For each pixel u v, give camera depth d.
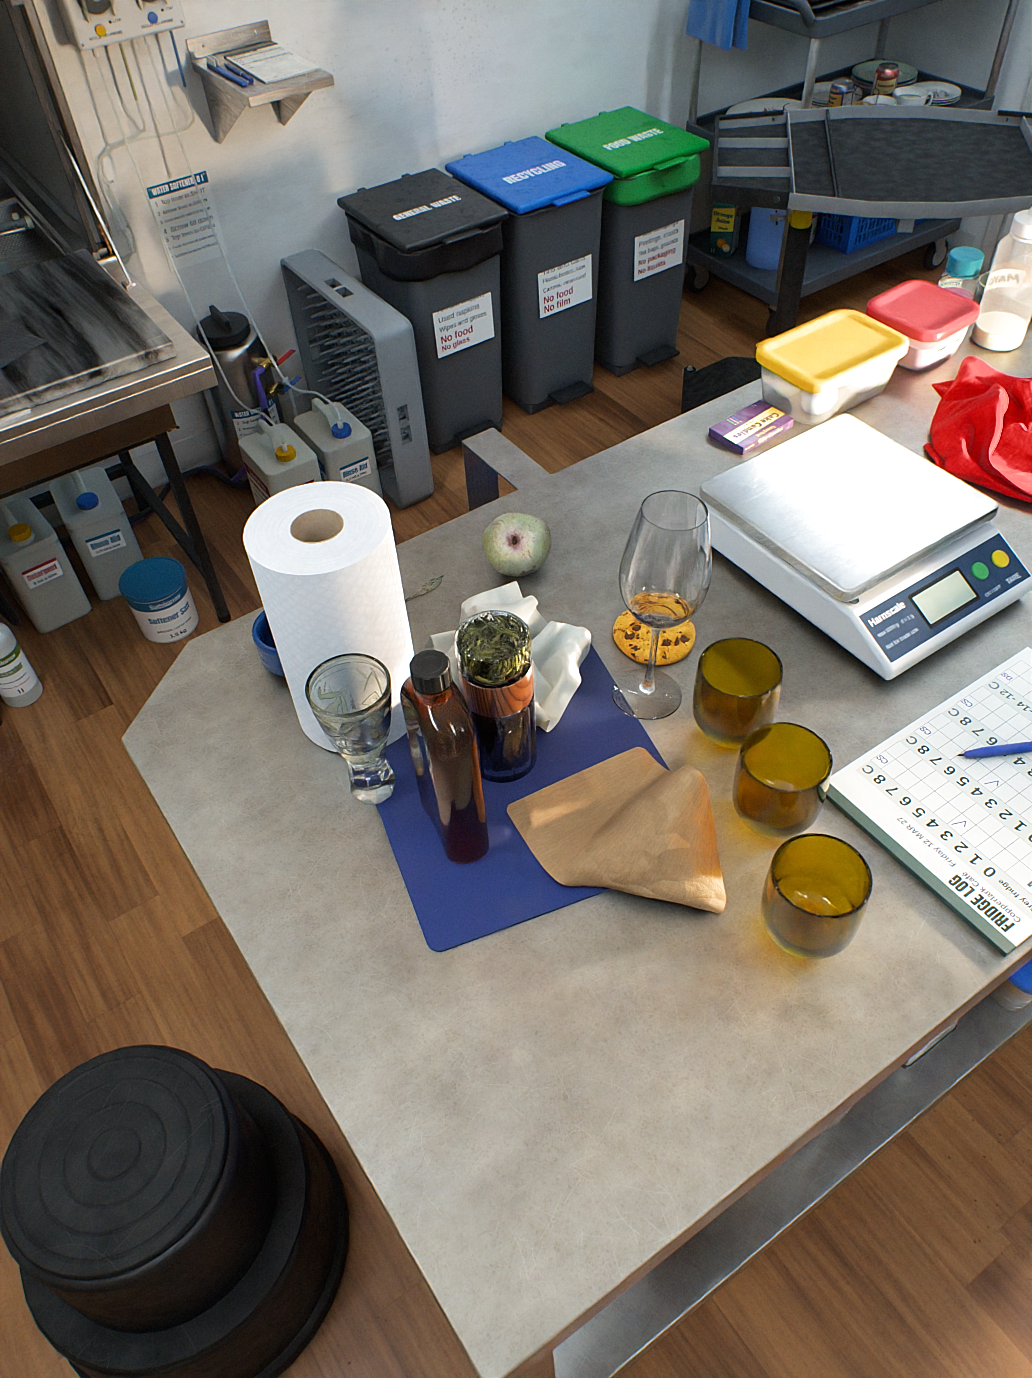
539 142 2.743
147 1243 1.184
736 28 2.670
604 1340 1.240
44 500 2.578
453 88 2.644
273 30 2.325
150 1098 1.295
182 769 1.013
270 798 0.985
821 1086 0.781
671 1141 0.760
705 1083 0.787
